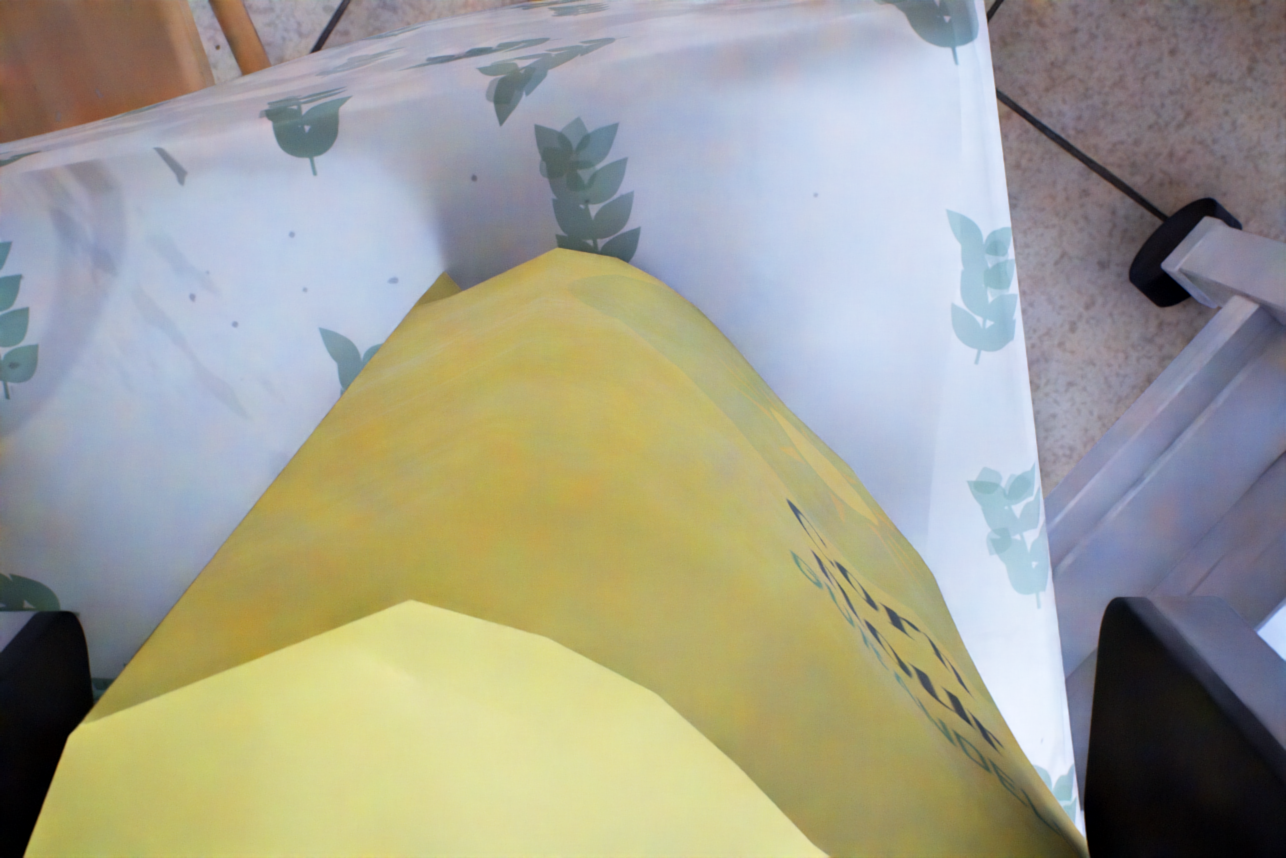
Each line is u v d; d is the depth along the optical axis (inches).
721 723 3.03
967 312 8.83
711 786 3.01
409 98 8.55
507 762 2.99
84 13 19.70
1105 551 31.41
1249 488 31.01
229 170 8.56
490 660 2.93
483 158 8.56
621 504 3.34
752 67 8.47
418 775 2.99
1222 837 3.43
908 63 8.48
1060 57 37.35
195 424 8.90
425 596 2.92
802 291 8.78
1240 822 3.33
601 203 8.63
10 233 8.62
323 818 3.01
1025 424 9.07
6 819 3.58
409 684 2.94
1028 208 38.26
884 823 3.18
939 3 8.47
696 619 3.14
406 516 3.42
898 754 3.32
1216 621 3.90
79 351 8.78
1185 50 37.36
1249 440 30.88
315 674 2.93
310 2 36.70
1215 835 3.47
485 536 3.11
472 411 4.31
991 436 9.03
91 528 9.05
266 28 36.83
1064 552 31.95
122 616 9.19
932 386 8.93
